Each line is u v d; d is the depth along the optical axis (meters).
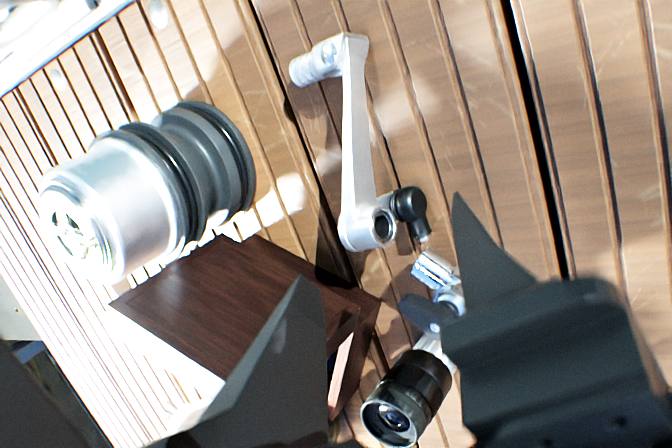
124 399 0.699
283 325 0.170
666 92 0.225
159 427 0.686
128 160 0.302
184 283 0.318
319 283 0.376
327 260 0.381
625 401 0.074
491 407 0.085
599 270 0.288
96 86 0.396
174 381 0.598
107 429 0.793
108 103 0.400
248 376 0.154
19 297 0.693
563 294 0.080
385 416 0.328
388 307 0.378
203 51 0.332
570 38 0.232
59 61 0.404
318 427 0.172
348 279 0.385
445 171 0.300
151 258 0.329
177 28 0.331
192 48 0.334
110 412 0.747
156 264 0.486
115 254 0.298
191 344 0.286
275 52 0.308
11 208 0.578
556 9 0.228
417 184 0.313
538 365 0.084
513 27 0.256
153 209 0.307
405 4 0.258
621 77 0.231
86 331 0.640
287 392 0.164
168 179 0.308
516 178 0.283
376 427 0.338
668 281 0.272
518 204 0.290
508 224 0.300
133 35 0.351
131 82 0.376
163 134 0.316
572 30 0.230
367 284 0.375
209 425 0.139
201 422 0.138
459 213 0.146
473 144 0.286
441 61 0.266
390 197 0.314
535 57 0.244
